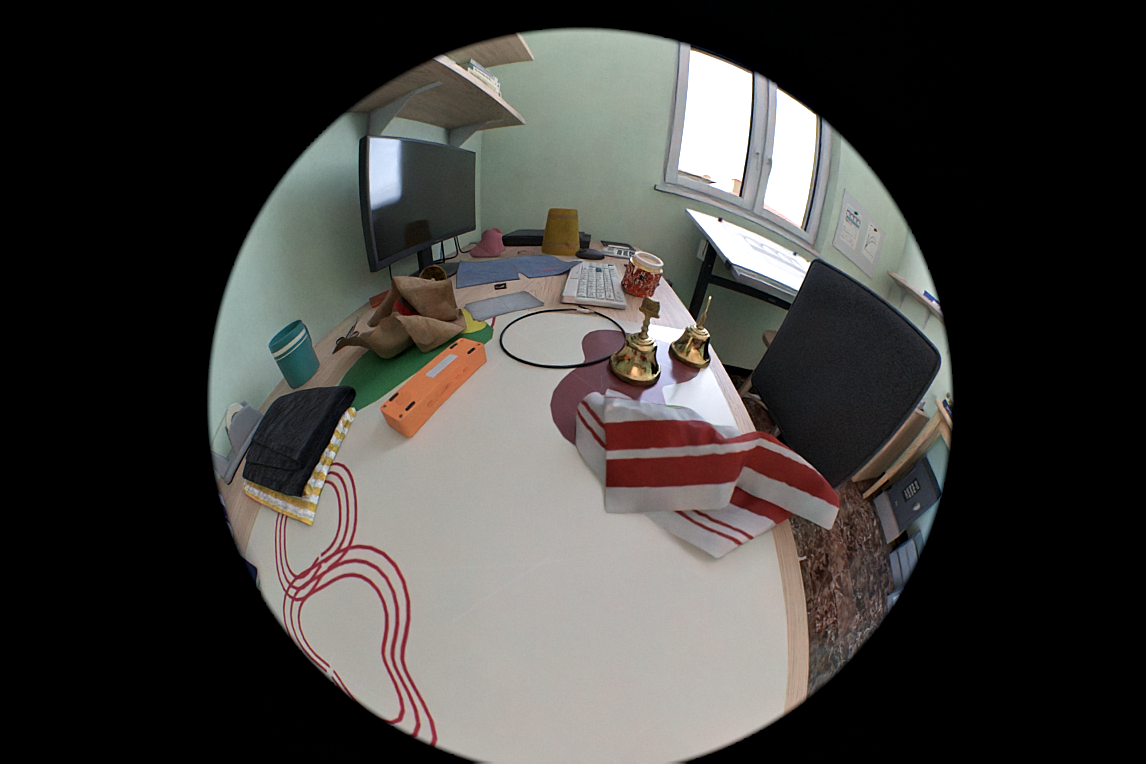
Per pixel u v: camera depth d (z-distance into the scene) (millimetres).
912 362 149
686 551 169
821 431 373
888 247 597
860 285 254
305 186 150
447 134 518
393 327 279
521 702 78
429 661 86
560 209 712
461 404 263
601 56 366
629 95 563
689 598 140
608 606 138
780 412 518
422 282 349
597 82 514
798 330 457
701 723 56
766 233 980
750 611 124
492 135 743
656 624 127
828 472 340
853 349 298
